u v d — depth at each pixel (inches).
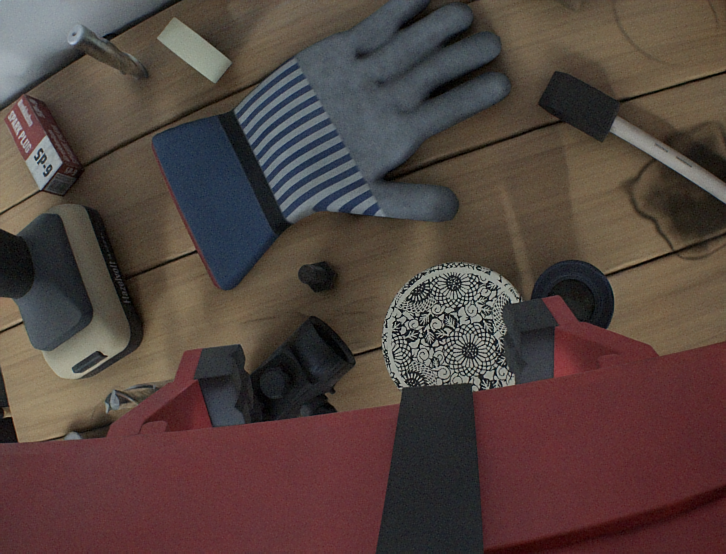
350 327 16.34
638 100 14.74
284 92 16.19
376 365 16.11
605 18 15.02
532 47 15.51
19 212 19.59
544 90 15.38
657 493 3.22
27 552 3.37
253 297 17.08
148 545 3.44
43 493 3.90
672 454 3.46
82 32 15.01
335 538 3.37
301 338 14.65
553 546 3.17
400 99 15.63
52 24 17.71
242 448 4.18
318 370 14.49
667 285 14.34
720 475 3.19
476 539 2.79
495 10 15.81
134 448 4.30
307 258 16.75
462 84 15.23
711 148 14.16
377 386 16.07
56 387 18.73
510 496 3.46
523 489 3.49
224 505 3.71
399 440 3.83
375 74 15.92
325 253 16.63
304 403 14.84
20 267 14.85
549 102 14.81
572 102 14.61
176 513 3.68
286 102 16.15
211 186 16.79
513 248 15.39
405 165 16.21
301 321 16.69
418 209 15.24
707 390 3.90
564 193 15.14
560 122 15.29
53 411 18.73
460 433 3.82
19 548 3.40
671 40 14.52
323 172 15.81
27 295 15.49
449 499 3.15
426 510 3.08
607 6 15.02
